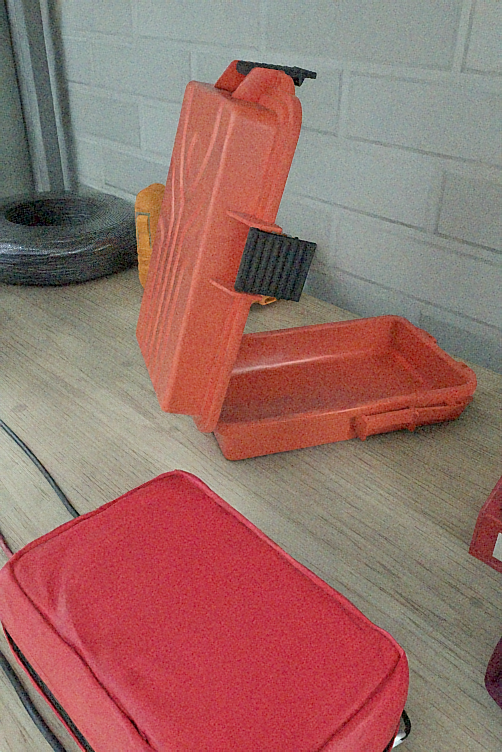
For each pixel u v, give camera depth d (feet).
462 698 1.116
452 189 2.045
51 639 0.927
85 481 1.585
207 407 1.505
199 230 1.351
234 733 0.813
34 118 3.485
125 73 3.060
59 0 3.243
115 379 1.993
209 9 2.529
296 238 1.291
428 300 2.259
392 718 0.872
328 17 2.154
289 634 0.935
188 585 1.003
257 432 1.588
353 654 0.913
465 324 2.184
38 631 0.941
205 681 0.870
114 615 0.953
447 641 1.212
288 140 1.227
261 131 1.242
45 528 1.448
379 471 1.634
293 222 2.601
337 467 1.645
